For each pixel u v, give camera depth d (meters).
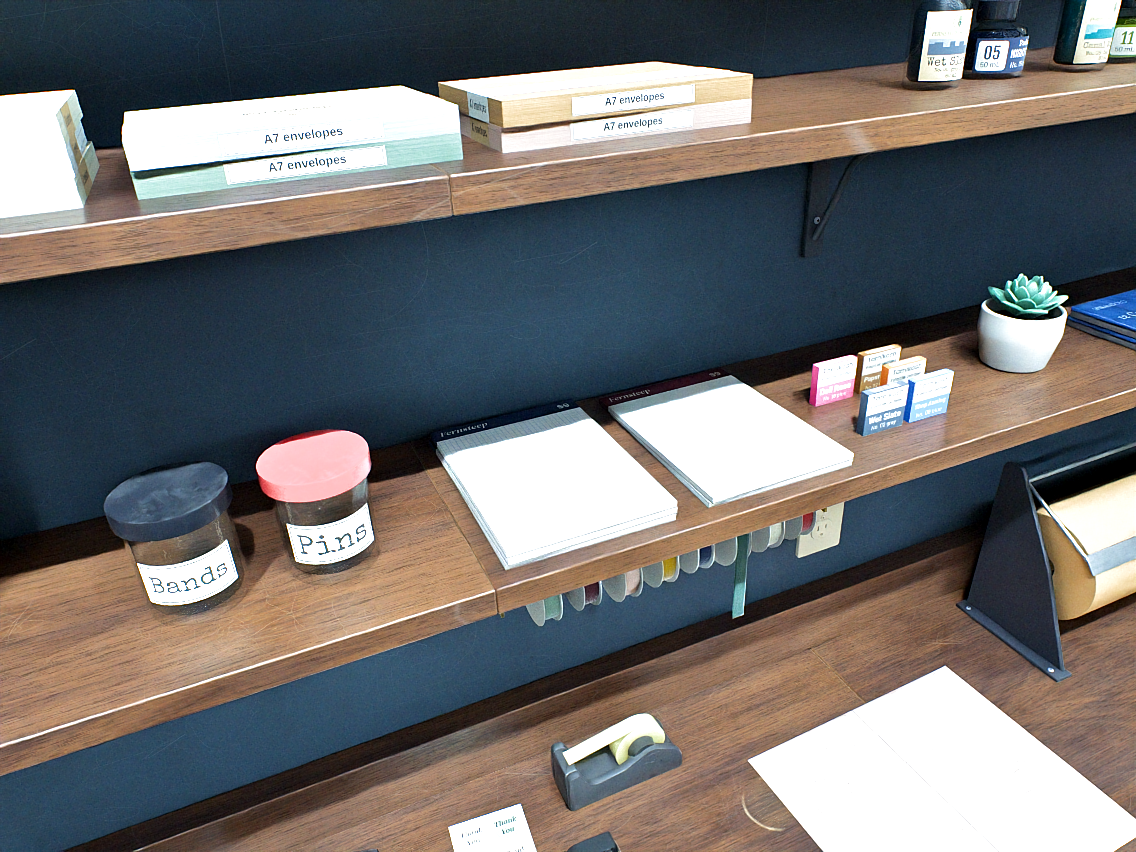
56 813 0.839
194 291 0.685
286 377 0.746
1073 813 0.942
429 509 0.714
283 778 0.923
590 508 0.674
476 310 0.794
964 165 0.968
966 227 1.011
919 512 1.215
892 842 0.921
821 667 1.153
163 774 0.871
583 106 0.529
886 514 1.185
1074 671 1.126
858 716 1.076
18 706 0.536
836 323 0.991
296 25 0.634
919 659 1.158
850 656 1.169
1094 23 0.712
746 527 0.699
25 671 0.564
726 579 1.104
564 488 0.702
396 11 0.658
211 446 0.745
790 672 1.148
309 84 0.655
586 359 0.868
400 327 0.770
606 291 0.844
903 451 0.763
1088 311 0.968
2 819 0.817
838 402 0.853
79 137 0.504
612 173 0.514
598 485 0.704
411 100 0.526
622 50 0.746
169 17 0.600
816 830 0.938
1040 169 1.021
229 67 0.628
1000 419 0.807
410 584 0.627
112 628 0.598
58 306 0.649
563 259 0.809
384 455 0.799
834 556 1.177
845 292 0.976
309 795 0.918
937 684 1.117
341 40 0.651
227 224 0.437
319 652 0.576
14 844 0.834
